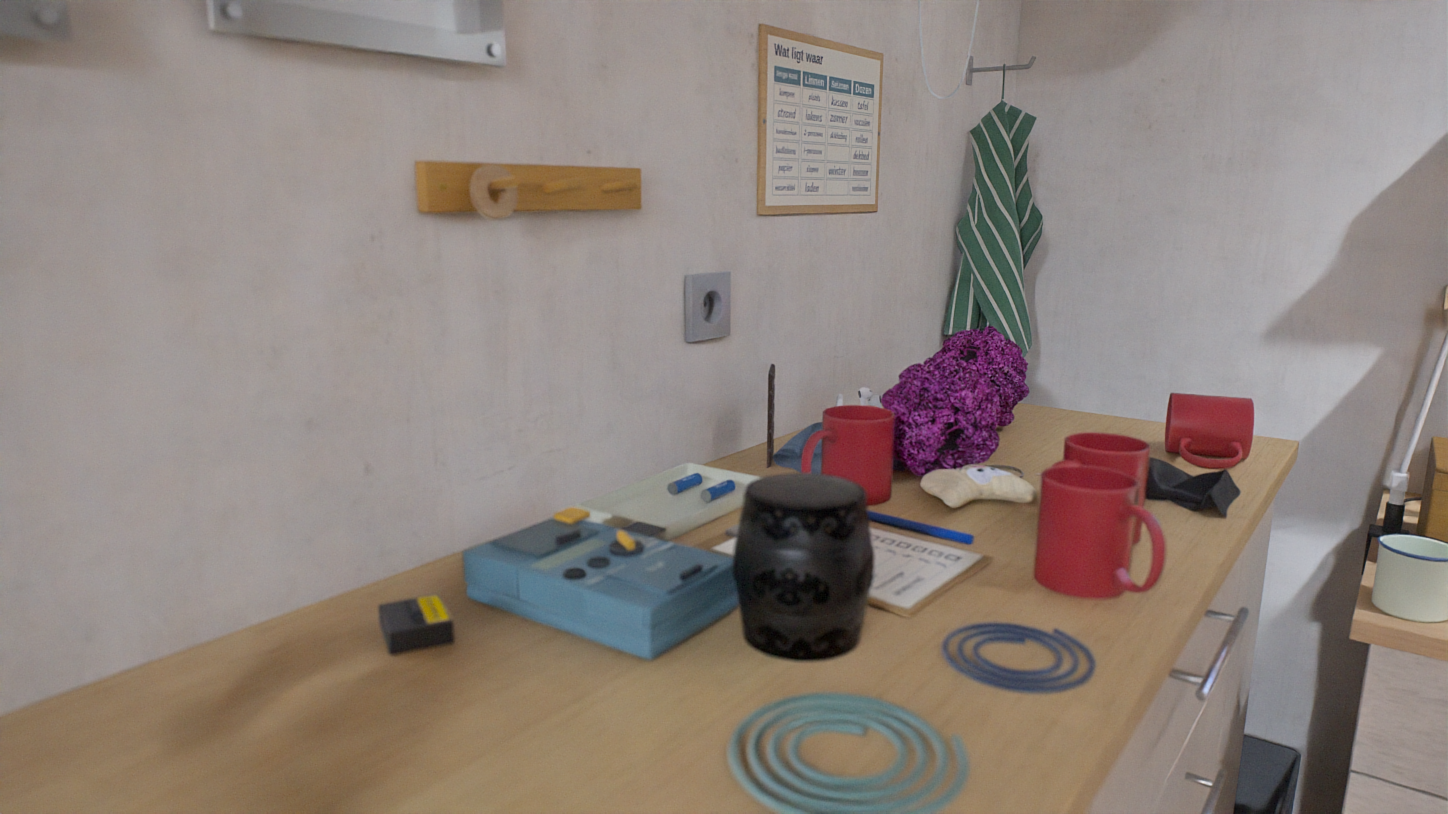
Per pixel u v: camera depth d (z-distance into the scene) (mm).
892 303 1612
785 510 698
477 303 915
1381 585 1172
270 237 746
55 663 664
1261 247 1719
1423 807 1168
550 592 755
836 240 1437
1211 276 1774
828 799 558
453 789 564
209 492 734
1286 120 1664
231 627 762
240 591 764
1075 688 685
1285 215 1689
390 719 637
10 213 609
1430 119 1550
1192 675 867
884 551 926
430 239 864
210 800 552
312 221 772
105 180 650
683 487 1099
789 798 554
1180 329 1820
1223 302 1769
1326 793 1809
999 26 1818
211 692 669
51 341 637
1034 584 866
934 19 1599
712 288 1192
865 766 590
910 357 1696
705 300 1211
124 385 676
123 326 671
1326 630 1762
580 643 746
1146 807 878
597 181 1002
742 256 1250
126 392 678
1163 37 1753
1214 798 1000
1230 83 1704
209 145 701
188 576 730
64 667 669
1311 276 1682
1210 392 1808
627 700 664
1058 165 1898
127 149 658
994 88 1837
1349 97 1607
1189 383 1827
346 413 819
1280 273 1709
